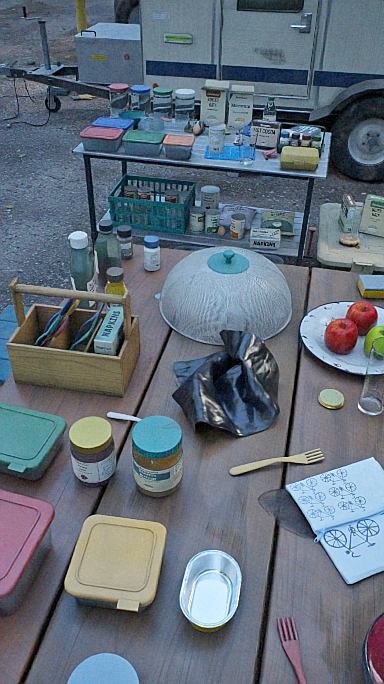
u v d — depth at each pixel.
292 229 3.077
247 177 4.374
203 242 3.003
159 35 4.229
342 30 3.948
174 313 1.447
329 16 3.915
